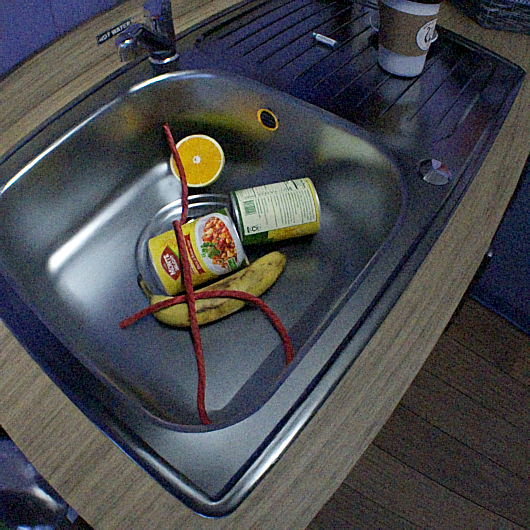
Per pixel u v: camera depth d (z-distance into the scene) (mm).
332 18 717
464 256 433
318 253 624
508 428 1173
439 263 429
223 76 612
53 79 594
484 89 599
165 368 536
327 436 342
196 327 536
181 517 306
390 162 511
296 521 304
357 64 629
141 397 501
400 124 552
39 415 349
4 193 504
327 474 325
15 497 732
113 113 594
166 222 662
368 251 603
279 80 606
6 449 803
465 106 578
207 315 544
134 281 605
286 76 611
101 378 371
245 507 311
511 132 544
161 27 579
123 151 646
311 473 326
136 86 603
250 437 343
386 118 558
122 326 560
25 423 344
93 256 628
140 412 355
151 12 531
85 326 564
